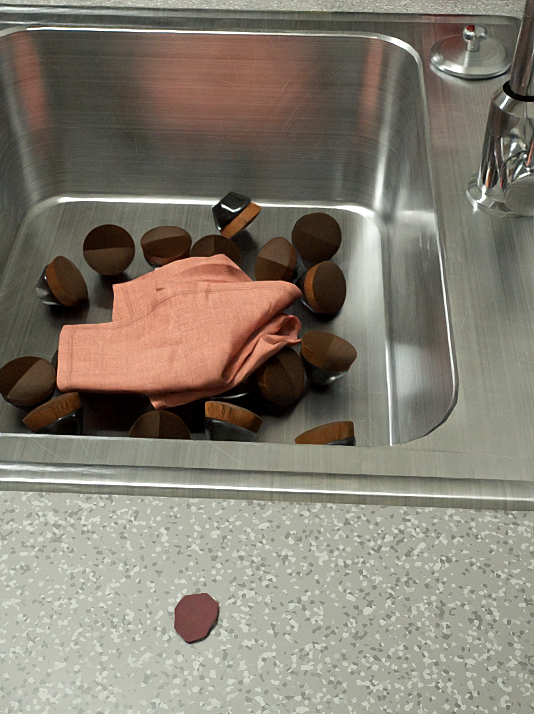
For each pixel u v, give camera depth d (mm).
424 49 848
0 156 902
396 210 895
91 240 880
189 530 507
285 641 464
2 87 892
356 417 787
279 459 537
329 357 778
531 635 466
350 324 862
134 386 751
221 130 936
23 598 480
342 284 869
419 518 513
